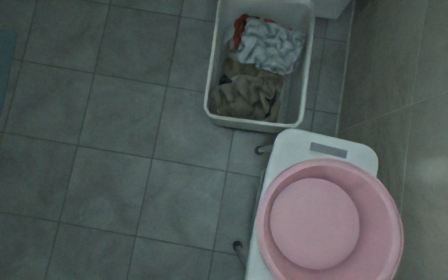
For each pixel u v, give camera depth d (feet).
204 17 4.515
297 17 4.002
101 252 4.126
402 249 2.227
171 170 4.241
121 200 4.207
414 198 2.358
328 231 2.588
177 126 4.319
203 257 4.085
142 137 4.311
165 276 4.067
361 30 4.020
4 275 4.125
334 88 4.332
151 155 4.275
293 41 3.693
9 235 4.186
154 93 4.388
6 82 4.443
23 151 4.327
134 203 4.197
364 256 2.436
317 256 2.565
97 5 4.579
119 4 4.573
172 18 4.525
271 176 2.673
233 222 4.131
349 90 4.062
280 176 2.336
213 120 3.833
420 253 2.214
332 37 4.427
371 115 3.302
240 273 4.048
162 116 4.343
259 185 4.081
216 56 3.922
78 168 4.278
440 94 2.294
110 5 4.574
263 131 4.147
